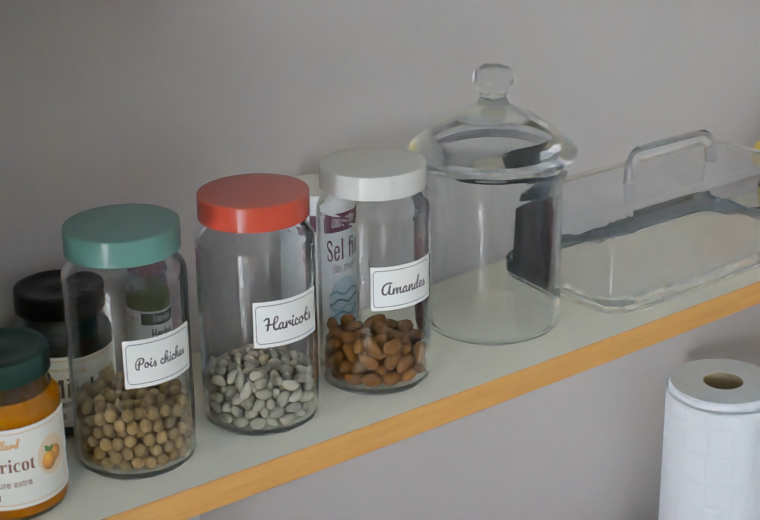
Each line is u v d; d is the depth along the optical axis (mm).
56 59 1072
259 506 1282
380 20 1243
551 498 1511
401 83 1272
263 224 1019
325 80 1223
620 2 1410
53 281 1070
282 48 1190
